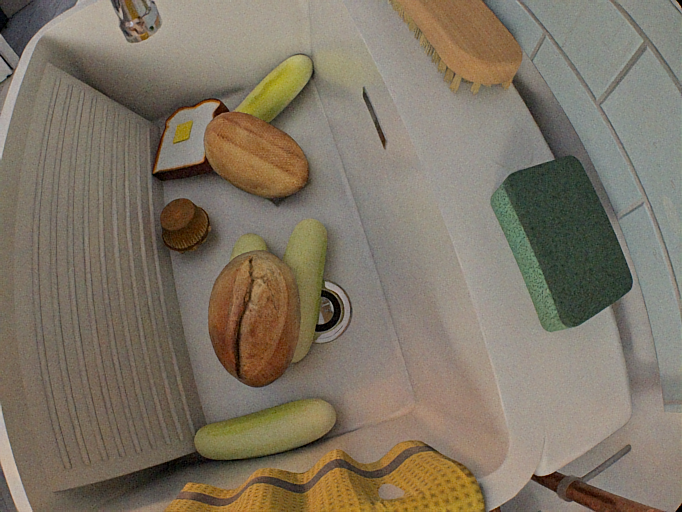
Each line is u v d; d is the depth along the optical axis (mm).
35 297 269
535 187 195
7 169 257
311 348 471
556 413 190
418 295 325
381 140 303
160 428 366
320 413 405
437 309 281
